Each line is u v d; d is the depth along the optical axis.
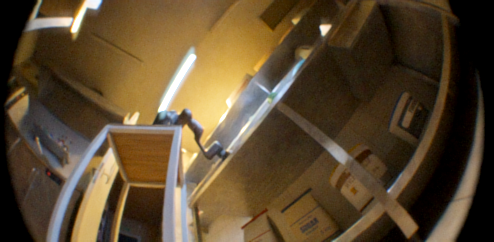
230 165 0.888
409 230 0.127
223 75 2.822
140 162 0.617
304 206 0.695
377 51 0.604
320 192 1.003
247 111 2.123
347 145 0.996
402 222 0.159
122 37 1.803
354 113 1.044
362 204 0.413
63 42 1.071
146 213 3.608
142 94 2.476
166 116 0.859
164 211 0.264
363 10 0.499
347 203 0.790
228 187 0.991
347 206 0.779
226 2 2.109
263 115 0.804
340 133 1.090
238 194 1.068
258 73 1.889
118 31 1.707
